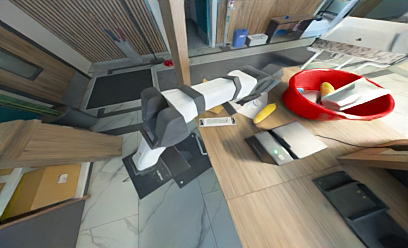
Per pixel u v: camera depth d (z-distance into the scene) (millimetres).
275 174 383
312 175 377
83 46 1790
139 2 1479
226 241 758
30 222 611
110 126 1335
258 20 2092
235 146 445
